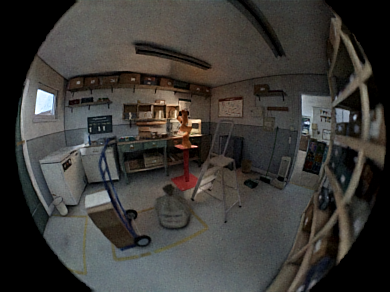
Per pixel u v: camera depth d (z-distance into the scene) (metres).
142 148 1.877
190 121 3.120
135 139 1.929
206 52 1.415
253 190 1.758
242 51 1.256
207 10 0.527
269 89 2.000
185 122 1.889
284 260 0.329
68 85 0.909
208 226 1.048
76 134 1.347
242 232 0.902
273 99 1.973
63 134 1.028
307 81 1.212
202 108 3.541
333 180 0.354
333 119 0.544
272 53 1.076
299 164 2.645
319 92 1.044
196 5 0.456
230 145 2.646
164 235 0.857
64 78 0.683
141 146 1.860
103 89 1.643
